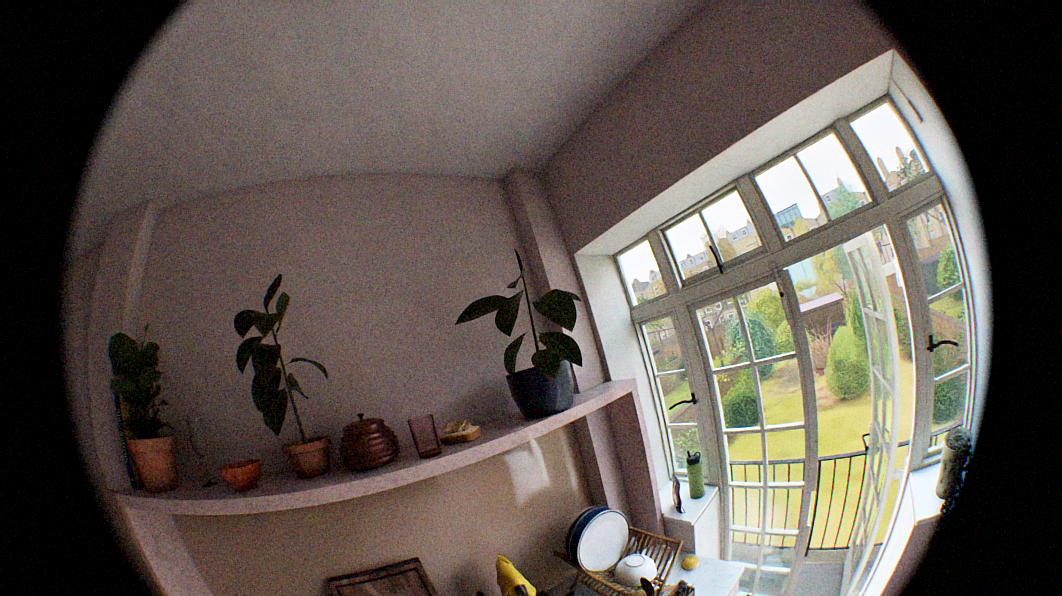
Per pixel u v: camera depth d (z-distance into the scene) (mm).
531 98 819
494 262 1132
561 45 598
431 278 976
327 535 538
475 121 873
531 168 1255
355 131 715
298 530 492
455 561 703
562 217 1218
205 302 508
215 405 466
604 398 885
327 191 836
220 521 332
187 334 445
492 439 673
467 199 1153
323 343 727
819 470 780
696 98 571
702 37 448
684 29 479
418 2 354
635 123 787
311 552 483
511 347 870
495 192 1246
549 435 1031
